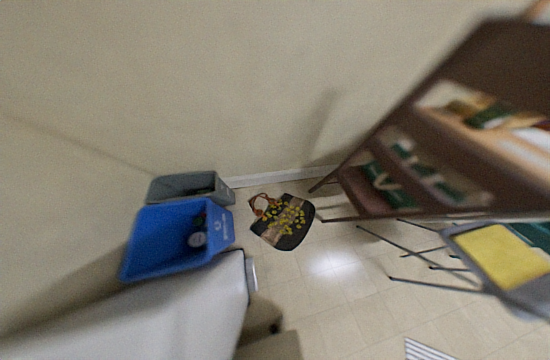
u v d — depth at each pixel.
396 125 0.313
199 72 0.283
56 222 0.318
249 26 0.232
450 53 0.201
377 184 0.506
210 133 0.454
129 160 0.508
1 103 0.270
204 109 0.366
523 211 0.177
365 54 0.310
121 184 0.487
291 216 0.885
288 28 0.244
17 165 0.286
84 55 0.229
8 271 0.248
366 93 0.416
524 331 0.645
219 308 0.362
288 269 0.725
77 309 0.314
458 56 0.195
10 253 0.254
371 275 0.737
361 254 0.797
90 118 0.332
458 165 0.224
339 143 0.686
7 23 0.186
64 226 0.328
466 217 0.632
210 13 0.211
